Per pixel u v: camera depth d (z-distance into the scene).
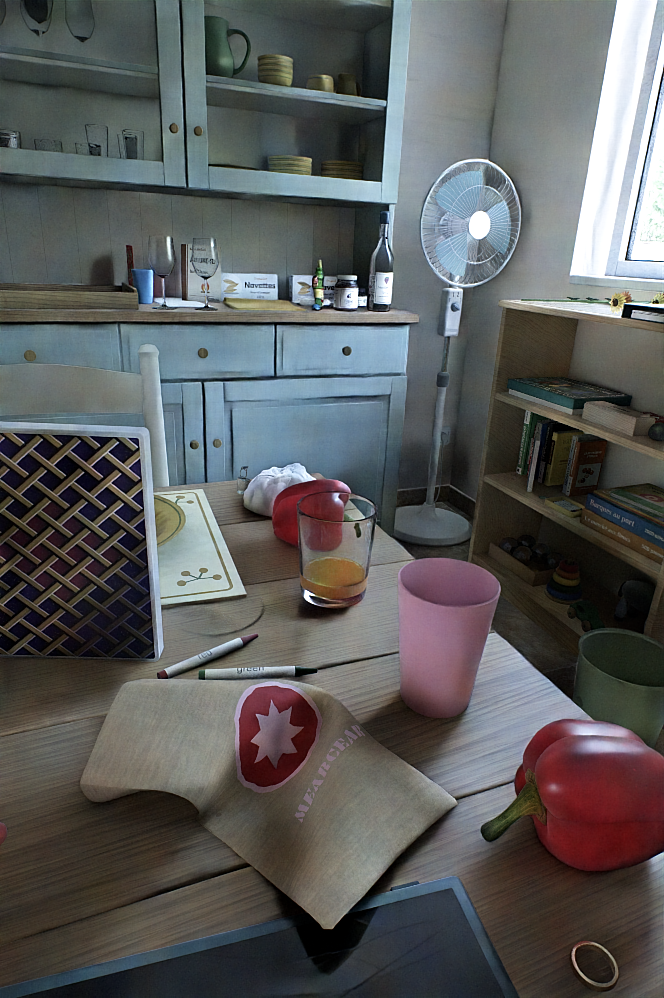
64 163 1.686
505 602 2.126
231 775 0.372
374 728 0.448
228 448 2.013
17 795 0.381
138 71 1.677
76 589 0.482
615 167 2.038
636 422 1.599
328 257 2.338
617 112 1.970
